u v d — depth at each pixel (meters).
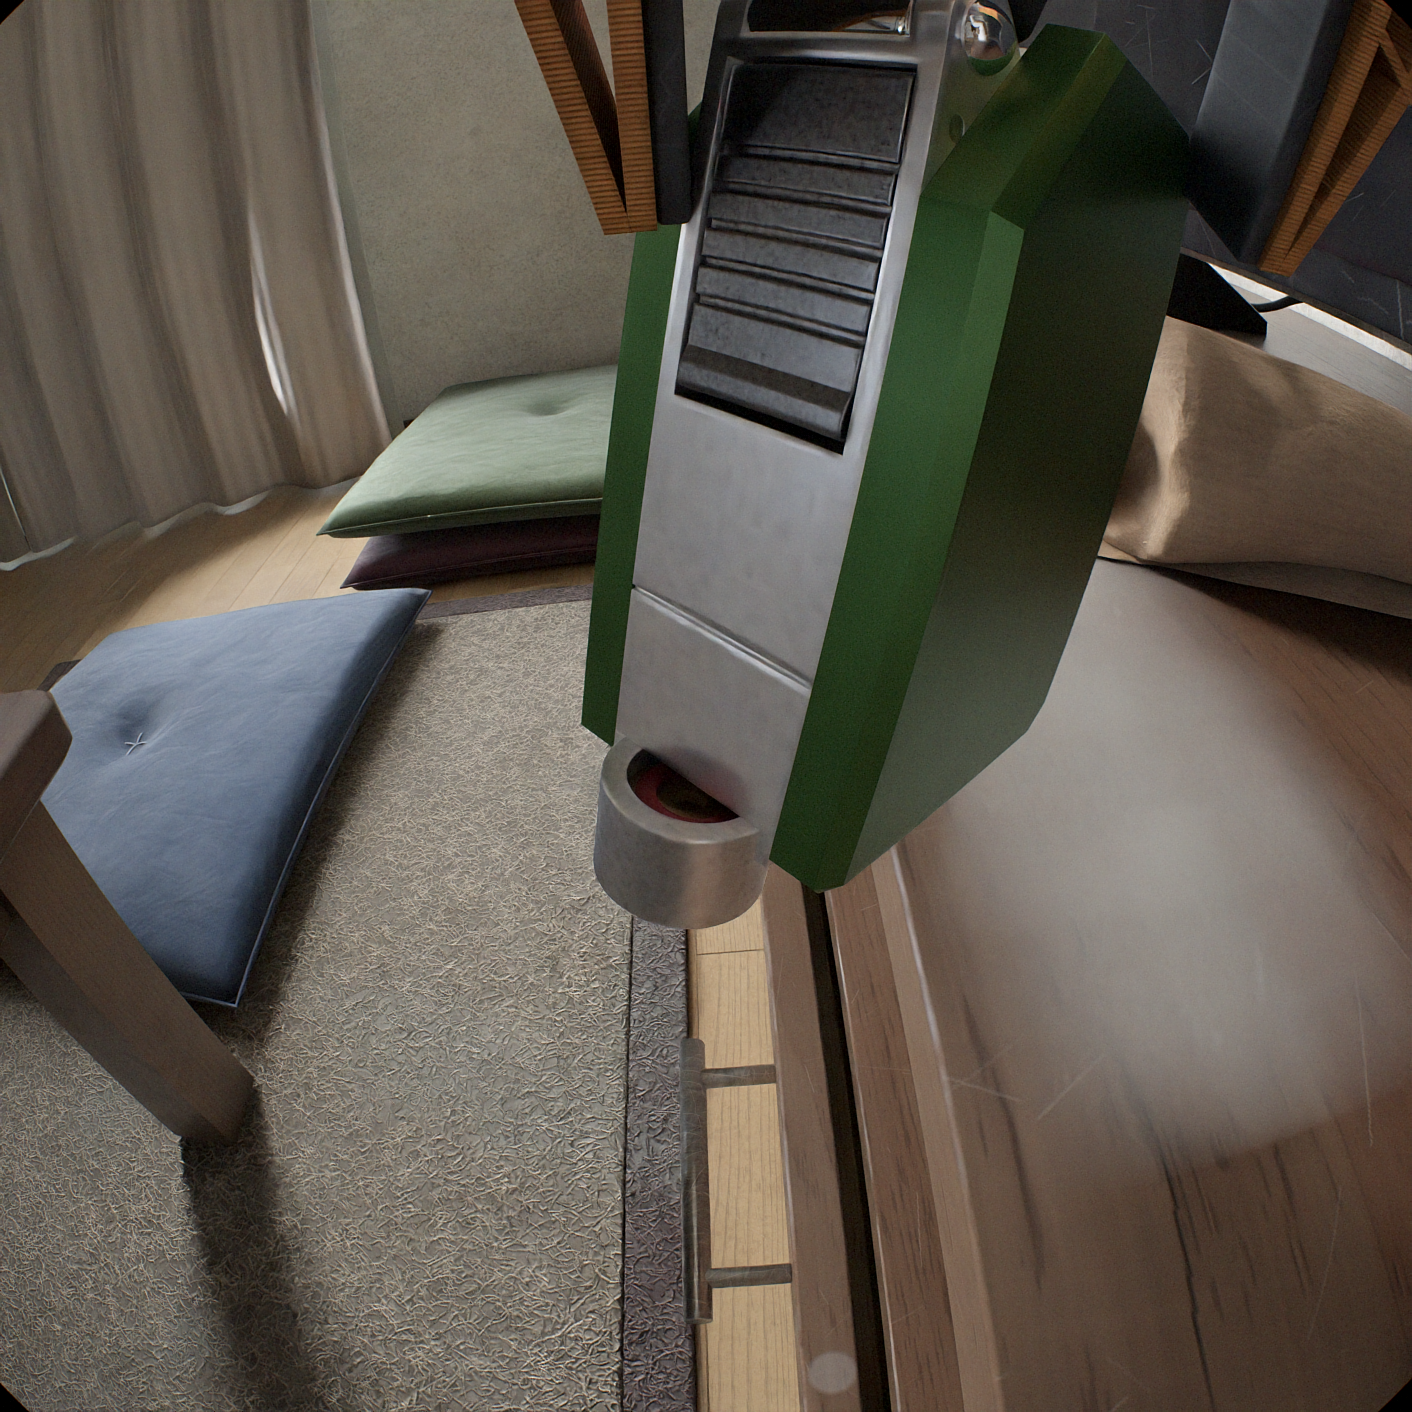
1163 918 0.099
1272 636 0.145
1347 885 0.097
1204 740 0.124
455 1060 0.539
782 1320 0.387
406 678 0.919
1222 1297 0.059
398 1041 0.552
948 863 0.112
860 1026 0.283
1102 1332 0.060
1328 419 0.129
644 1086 0.516
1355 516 0.132
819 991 0.353
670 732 0.058
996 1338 0.062
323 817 0.748
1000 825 0.117
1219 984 0.090
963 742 0.059
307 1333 0.370
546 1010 0.569
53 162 0.992
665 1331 0.381
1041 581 0.056
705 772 0.057
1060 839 0.113
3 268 1.132
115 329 1.243
